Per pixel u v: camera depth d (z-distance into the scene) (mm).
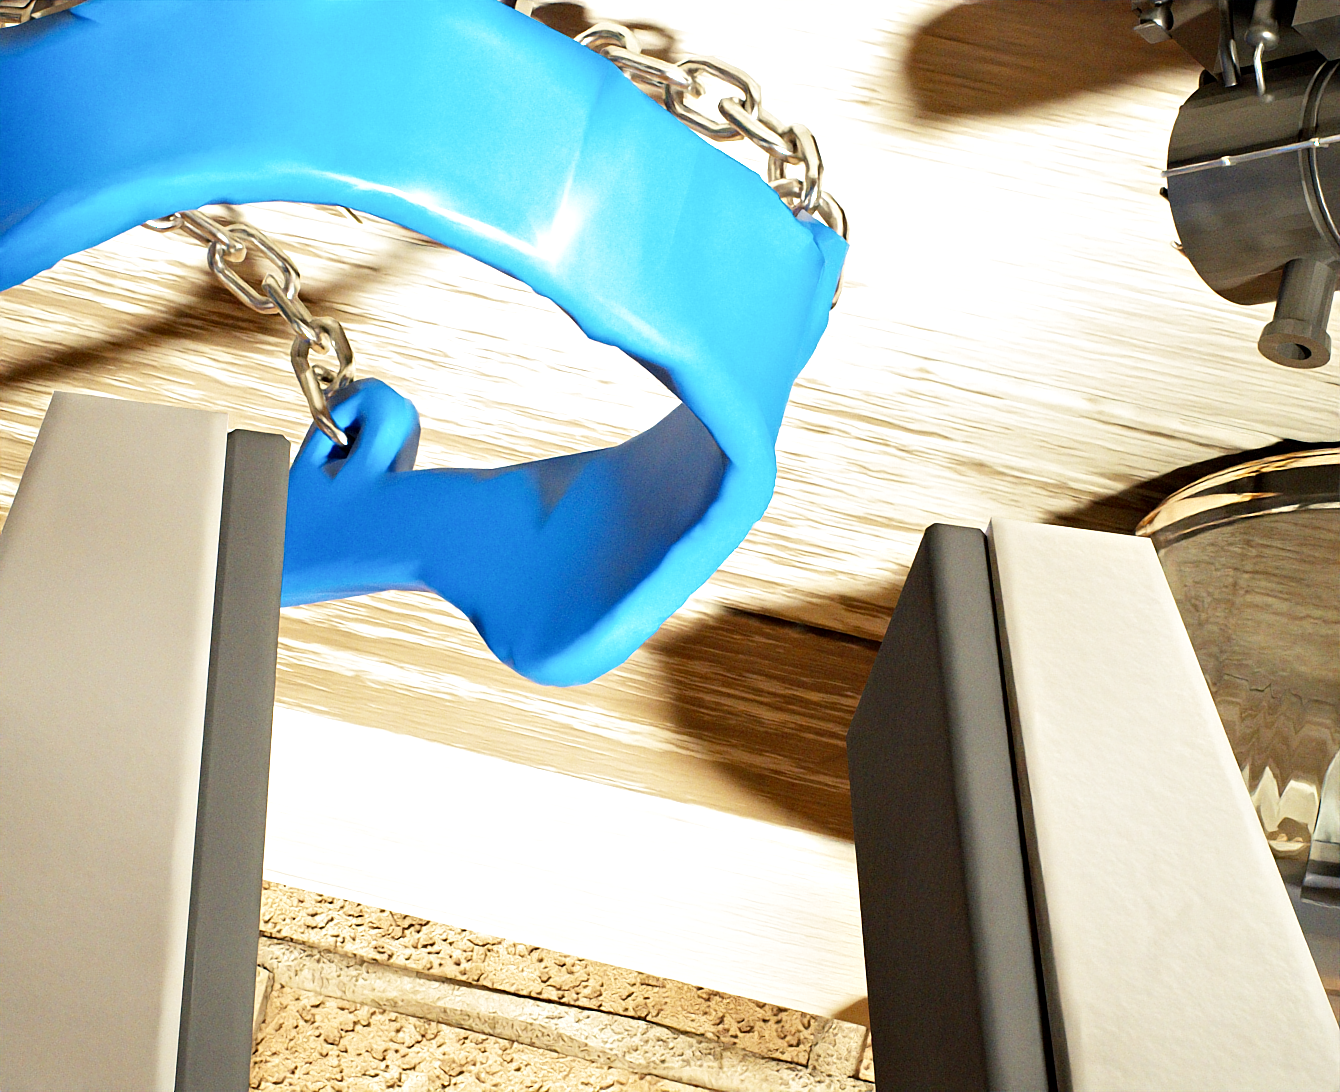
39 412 529
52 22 308
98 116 301
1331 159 296
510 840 663
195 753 99
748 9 375
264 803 99
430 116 296
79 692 100
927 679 110
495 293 453
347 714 622
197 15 301
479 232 295
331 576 390
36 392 522
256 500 107
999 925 102
